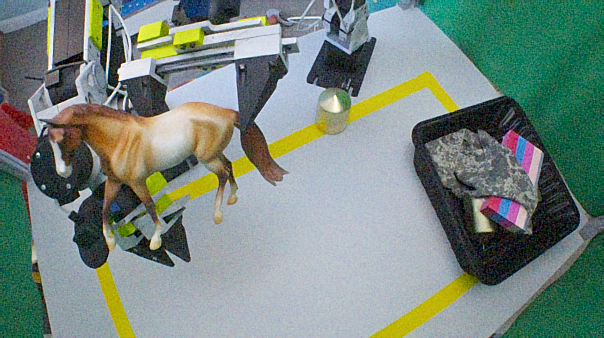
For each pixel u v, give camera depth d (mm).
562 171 696
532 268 601
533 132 642
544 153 622
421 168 655
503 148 596
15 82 1756
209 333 552
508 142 603
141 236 414
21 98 1696
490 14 707
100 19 386
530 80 678
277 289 593
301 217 652
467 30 815
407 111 761
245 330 558
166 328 550
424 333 555
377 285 597
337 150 715
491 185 559
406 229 644
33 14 1967
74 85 327
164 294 579
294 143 720
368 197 672
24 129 914
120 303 563
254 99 296
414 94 783
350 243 632
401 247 628
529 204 538
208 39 297
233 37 293
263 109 756
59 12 356
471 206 601
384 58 830
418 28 888
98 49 381
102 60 495
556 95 629
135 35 1893
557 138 671
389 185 683
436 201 634
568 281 531
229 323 562
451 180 667
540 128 710
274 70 293
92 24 355
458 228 552
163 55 315
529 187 558
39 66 1815
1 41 1919
